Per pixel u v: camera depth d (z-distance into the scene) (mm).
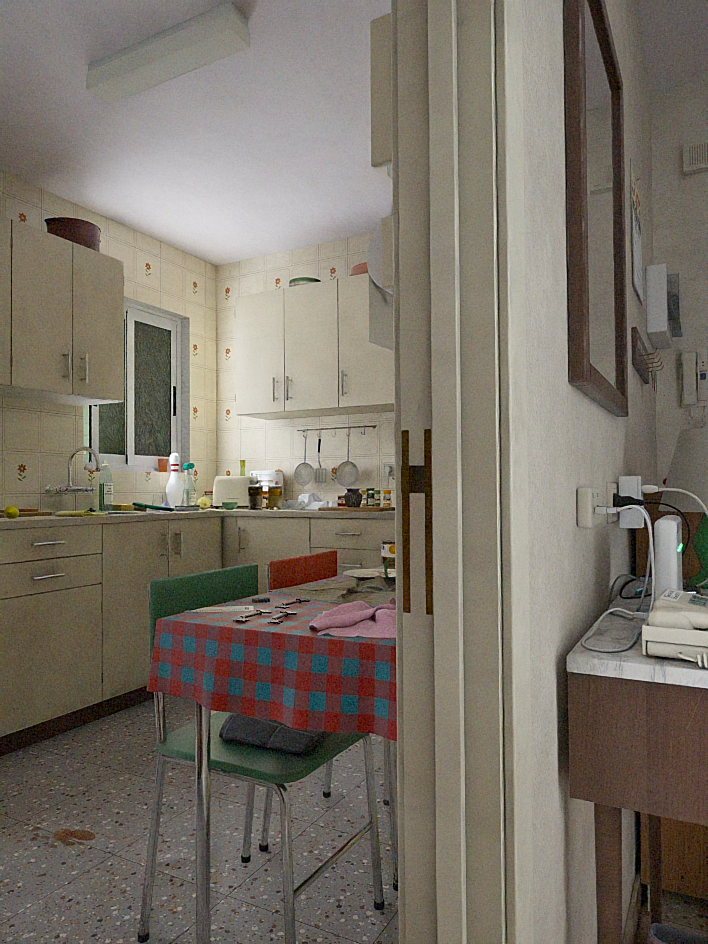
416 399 670
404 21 683
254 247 4074
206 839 1346
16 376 2769
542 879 764
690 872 1539
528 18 773
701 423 2412
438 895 640
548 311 843
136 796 2190
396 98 694
